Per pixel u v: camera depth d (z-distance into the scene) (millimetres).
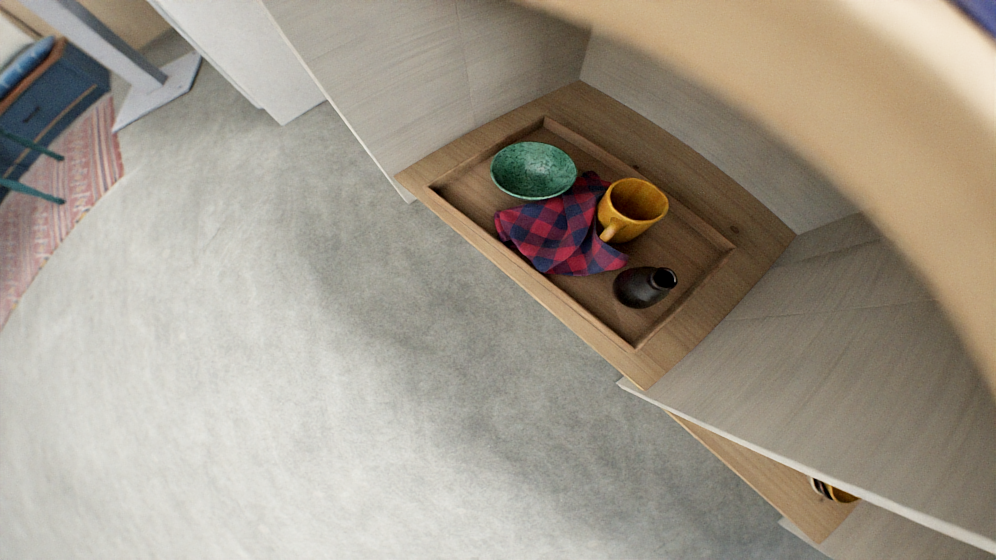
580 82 554
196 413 512
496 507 480
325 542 452
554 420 520
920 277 171
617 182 374
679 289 446
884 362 151
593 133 519
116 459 470
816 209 404
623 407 523
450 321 562
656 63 406
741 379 278
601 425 516
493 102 481
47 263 606
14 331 545
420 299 571
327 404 525
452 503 482
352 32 229
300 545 447
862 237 291
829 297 267
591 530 465
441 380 537
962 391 88
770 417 202
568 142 507
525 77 462
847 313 224
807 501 359
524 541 461
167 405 514
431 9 250
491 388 534
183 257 598
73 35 385
